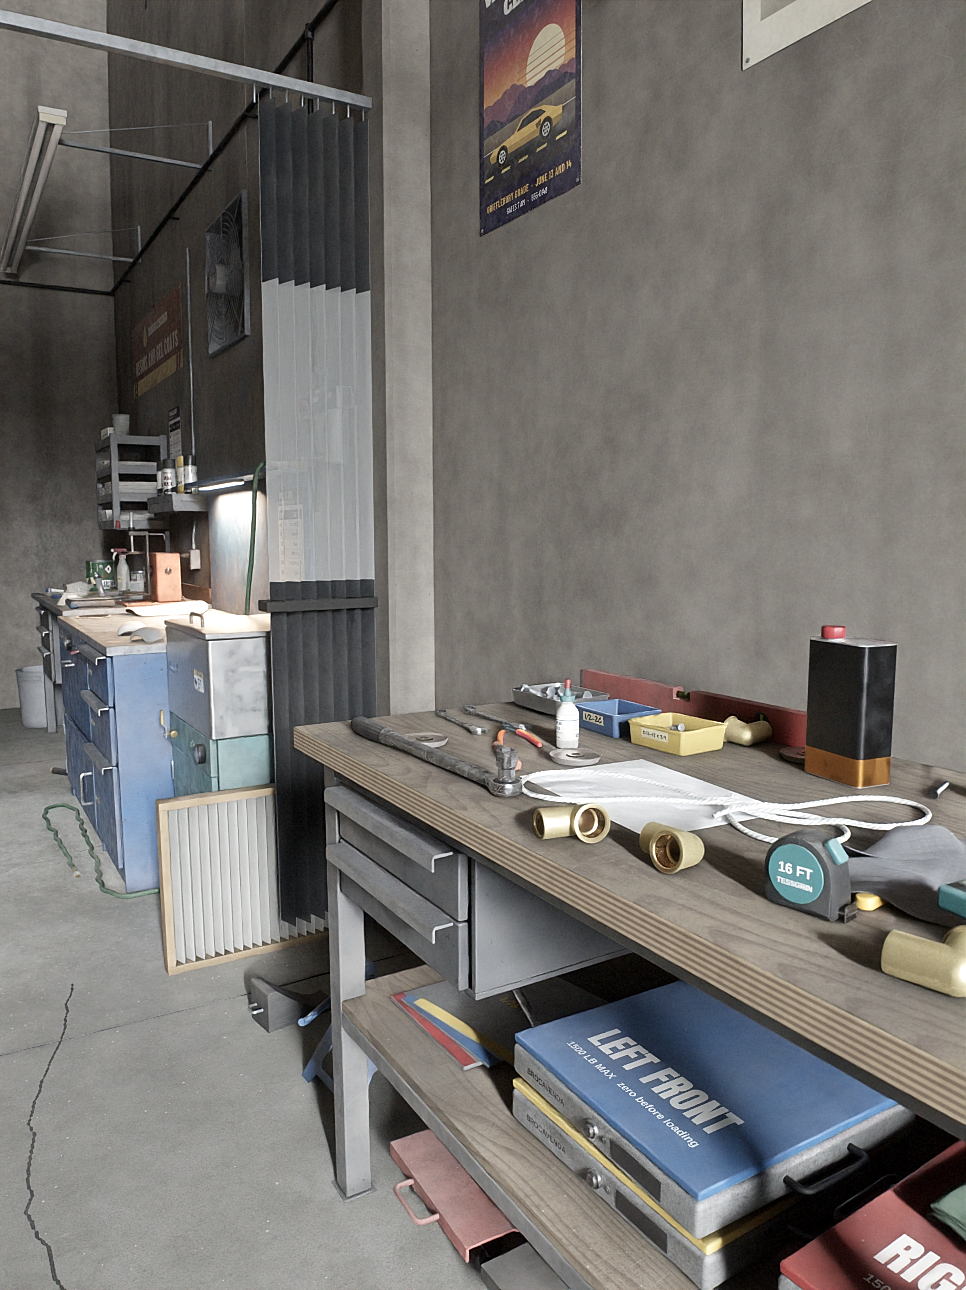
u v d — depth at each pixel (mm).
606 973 1721
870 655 1185
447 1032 1499
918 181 1290
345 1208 1646
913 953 668
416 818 1307
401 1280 1480
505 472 2276
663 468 1791
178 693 2931
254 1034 2239
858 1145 1087
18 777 4632
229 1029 2261
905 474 1345
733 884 881
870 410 1388
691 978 837
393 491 2537
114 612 4385
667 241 1736
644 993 1390
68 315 6414
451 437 2495
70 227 6357
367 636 2644
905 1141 1153
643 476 1842
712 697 1591
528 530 2206
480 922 1220
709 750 1419
